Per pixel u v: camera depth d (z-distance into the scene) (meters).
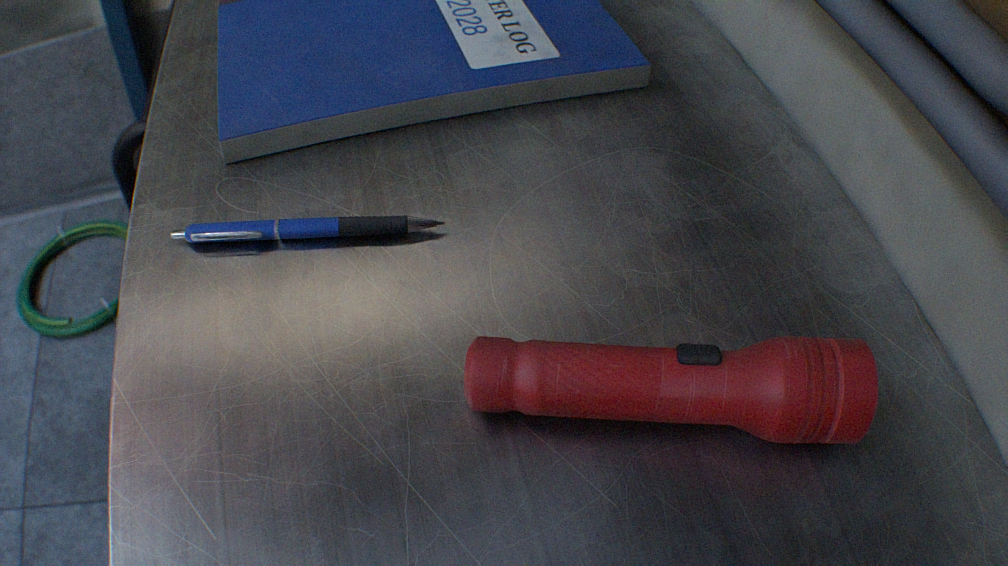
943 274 0.331
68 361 1.360
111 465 0.274
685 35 0.495
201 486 0.272
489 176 0.391
